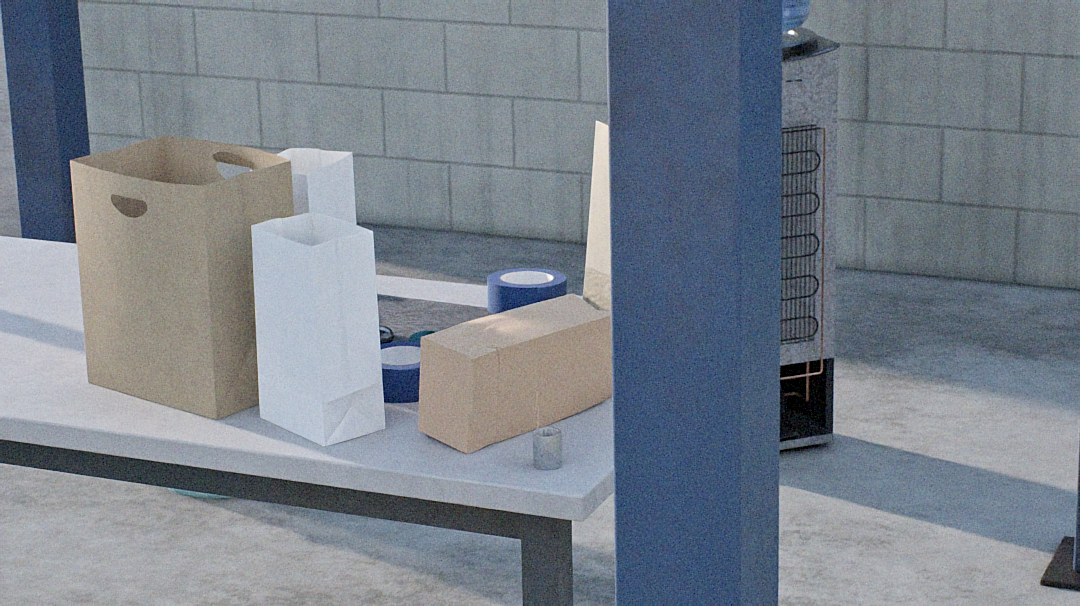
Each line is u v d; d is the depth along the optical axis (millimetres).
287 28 6877
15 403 3251
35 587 4532
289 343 3075
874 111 6249
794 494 4886
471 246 6706
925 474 4974
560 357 3089
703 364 2062
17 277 3830
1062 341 5782
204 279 3112
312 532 4756
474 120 6722
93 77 7192
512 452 3028
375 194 6919
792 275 4982
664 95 2005
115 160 3293
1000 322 5935
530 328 3071
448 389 3023
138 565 4620
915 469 5002
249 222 3158
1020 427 5225
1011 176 6153
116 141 7225
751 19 1986
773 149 2078
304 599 4450
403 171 6860
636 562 2145
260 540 4724
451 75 6711
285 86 6935
